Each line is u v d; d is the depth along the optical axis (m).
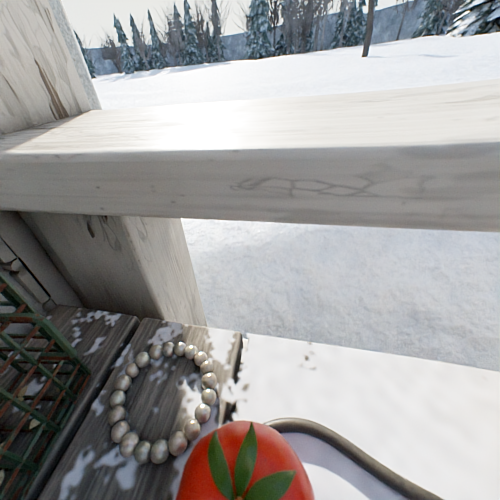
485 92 0.144
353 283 0.624
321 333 0.628
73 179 0.133
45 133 0.171
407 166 0.094
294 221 0.120
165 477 0.129
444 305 0.560
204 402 0.148
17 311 0.123
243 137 0.118
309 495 0.095
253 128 0.130
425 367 0.160
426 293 0.572
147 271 0.215
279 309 0.659
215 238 0.771
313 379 0.160
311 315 0.641
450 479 0.121
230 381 0.163
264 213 0.120
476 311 0.541
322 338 0.625
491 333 0.530
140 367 0.171
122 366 0.178
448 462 0.125
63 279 0.253
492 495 0.116
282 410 0.147
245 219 0.125
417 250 0.591
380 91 0.185
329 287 0.641
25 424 0.155
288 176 0.106
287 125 0.129
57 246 0.215
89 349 0.191
